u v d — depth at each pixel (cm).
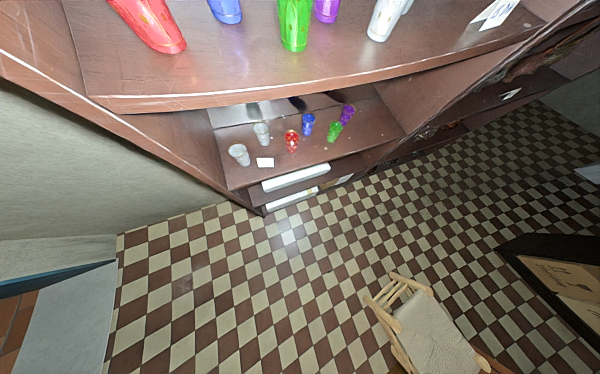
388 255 118.4
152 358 84.2
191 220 106.1
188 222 105.4
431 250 125.5
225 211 111.2
